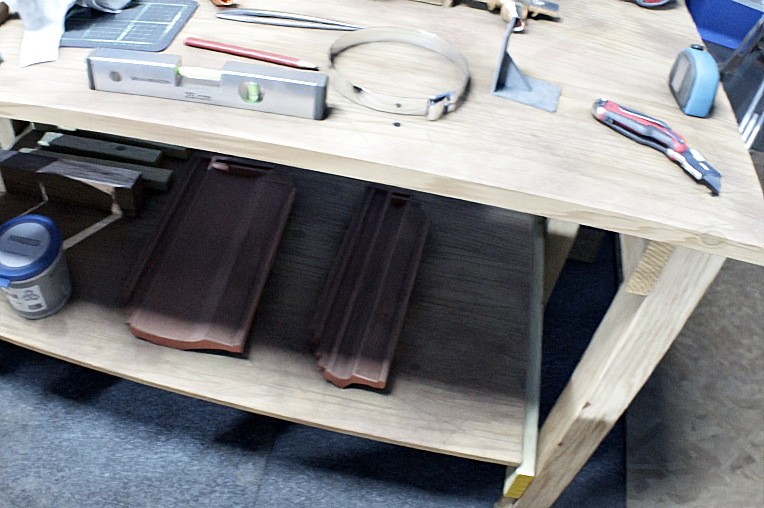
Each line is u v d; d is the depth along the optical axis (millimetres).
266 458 1293
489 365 1128
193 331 1073
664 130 662
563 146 654
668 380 1505
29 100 630
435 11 828
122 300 1140
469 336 1166
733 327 1638
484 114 676
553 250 1401
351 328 1116
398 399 1066
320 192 1381
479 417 1056
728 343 1599
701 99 710
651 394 1473
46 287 1047
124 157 1364
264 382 1062
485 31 805
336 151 611
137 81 634
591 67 775
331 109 655
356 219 1298
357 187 1402
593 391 828
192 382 1046
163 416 1331
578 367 914
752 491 1300
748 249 594
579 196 603
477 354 1142
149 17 756
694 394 1481
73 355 1049
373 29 744
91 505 1169
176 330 1075
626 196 611
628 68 788
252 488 1245
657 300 694
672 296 686
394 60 732
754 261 603
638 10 924
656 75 787
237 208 1285
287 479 1269
